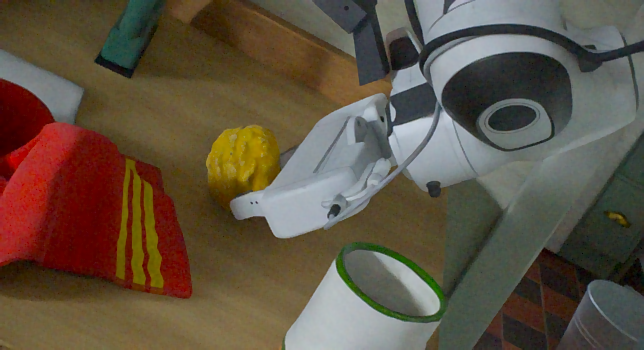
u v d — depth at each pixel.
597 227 3.447
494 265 1.264
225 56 1.148
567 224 3.386
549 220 1.230
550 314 3.135
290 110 1.108
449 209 1.261
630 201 3.394
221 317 0.736
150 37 1.083
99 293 0.693
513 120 0.693
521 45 0.660
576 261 3.551
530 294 3.187
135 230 0.745
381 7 1.171
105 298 0.692
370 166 0.779
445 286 1.305
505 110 0.682
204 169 0.907
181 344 0.689
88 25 1.045
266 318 0.761
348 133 0.809
